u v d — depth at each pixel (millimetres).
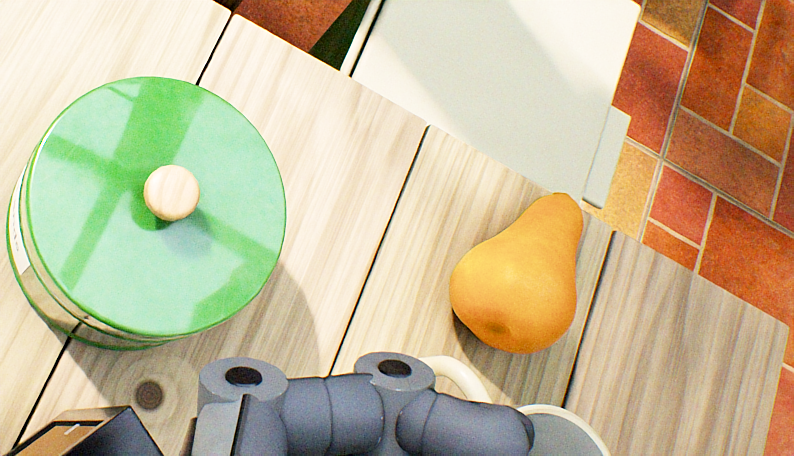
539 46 957
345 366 554
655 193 1587
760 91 1707
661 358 611
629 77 1636
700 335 624
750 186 1642
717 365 621
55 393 508
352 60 905
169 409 521
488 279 534
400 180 596
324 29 1504
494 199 610
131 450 366
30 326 514
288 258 563
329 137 591
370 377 179
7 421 498
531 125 930
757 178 1651
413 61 914
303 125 589
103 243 450
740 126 1672
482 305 535
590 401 590
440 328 577
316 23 1503
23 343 510
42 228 444
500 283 530
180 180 442
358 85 607
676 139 1627
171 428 519
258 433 160
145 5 582
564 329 533
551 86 948
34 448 460
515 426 170
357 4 1090
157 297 450
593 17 985
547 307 523
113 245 450
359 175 590
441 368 494
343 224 578
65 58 560
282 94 591
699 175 1620
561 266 538
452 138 615
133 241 453
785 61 1741
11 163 535
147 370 524
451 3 943
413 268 582
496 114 922
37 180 450
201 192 469
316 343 553
